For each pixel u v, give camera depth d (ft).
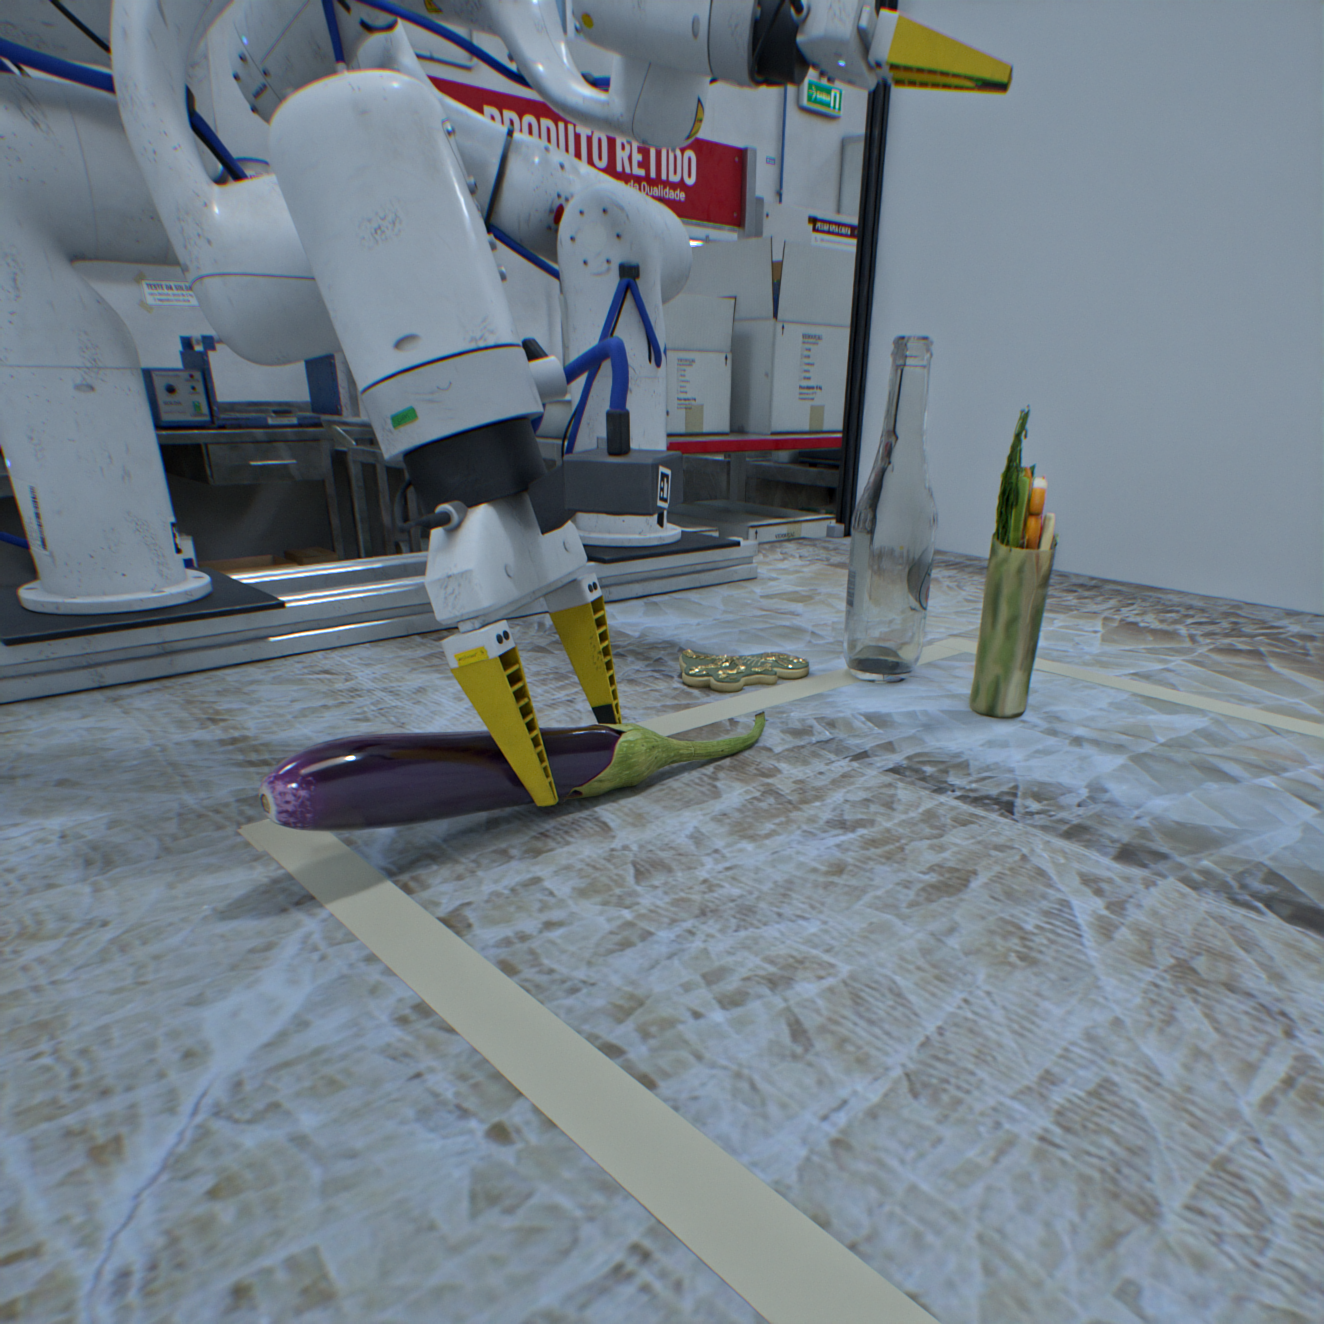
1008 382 3.690
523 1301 0.753
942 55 1.942
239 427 11.823
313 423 12.146
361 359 1.286
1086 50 3.157
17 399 1.974
